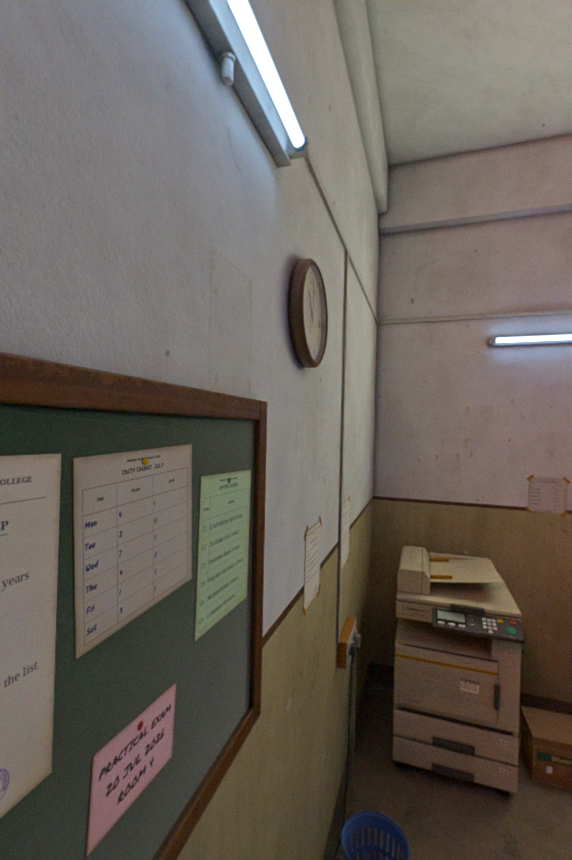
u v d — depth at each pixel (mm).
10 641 336
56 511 375
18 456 338
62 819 391
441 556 2573
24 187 355
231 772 785
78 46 406
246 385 807
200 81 620
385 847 1633
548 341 2556
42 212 372
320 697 1493
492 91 2162
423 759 2117
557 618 2575
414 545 2849
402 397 2871
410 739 2146
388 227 2803
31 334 365
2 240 338
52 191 382
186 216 593
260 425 810
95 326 435
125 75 469
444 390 2783
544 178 2502
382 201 2659
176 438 556
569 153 2460
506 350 2662
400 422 2876
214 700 679
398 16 1781
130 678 479
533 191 2521
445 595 2191
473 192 2629
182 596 579
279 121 851
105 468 431
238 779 816
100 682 433
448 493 2777
